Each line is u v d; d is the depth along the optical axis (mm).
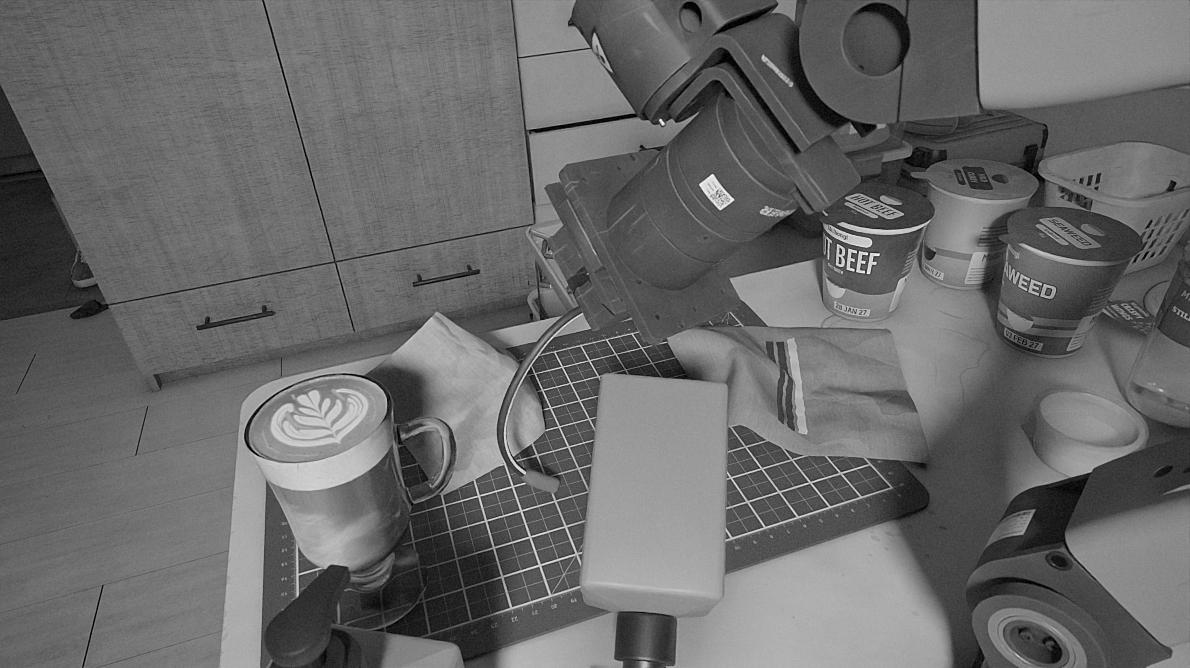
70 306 2238
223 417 1782
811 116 303
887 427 586
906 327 711
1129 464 311
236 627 473
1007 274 657
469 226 1898
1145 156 2226
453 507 544
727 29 321
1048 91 230
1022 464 559
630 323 730
